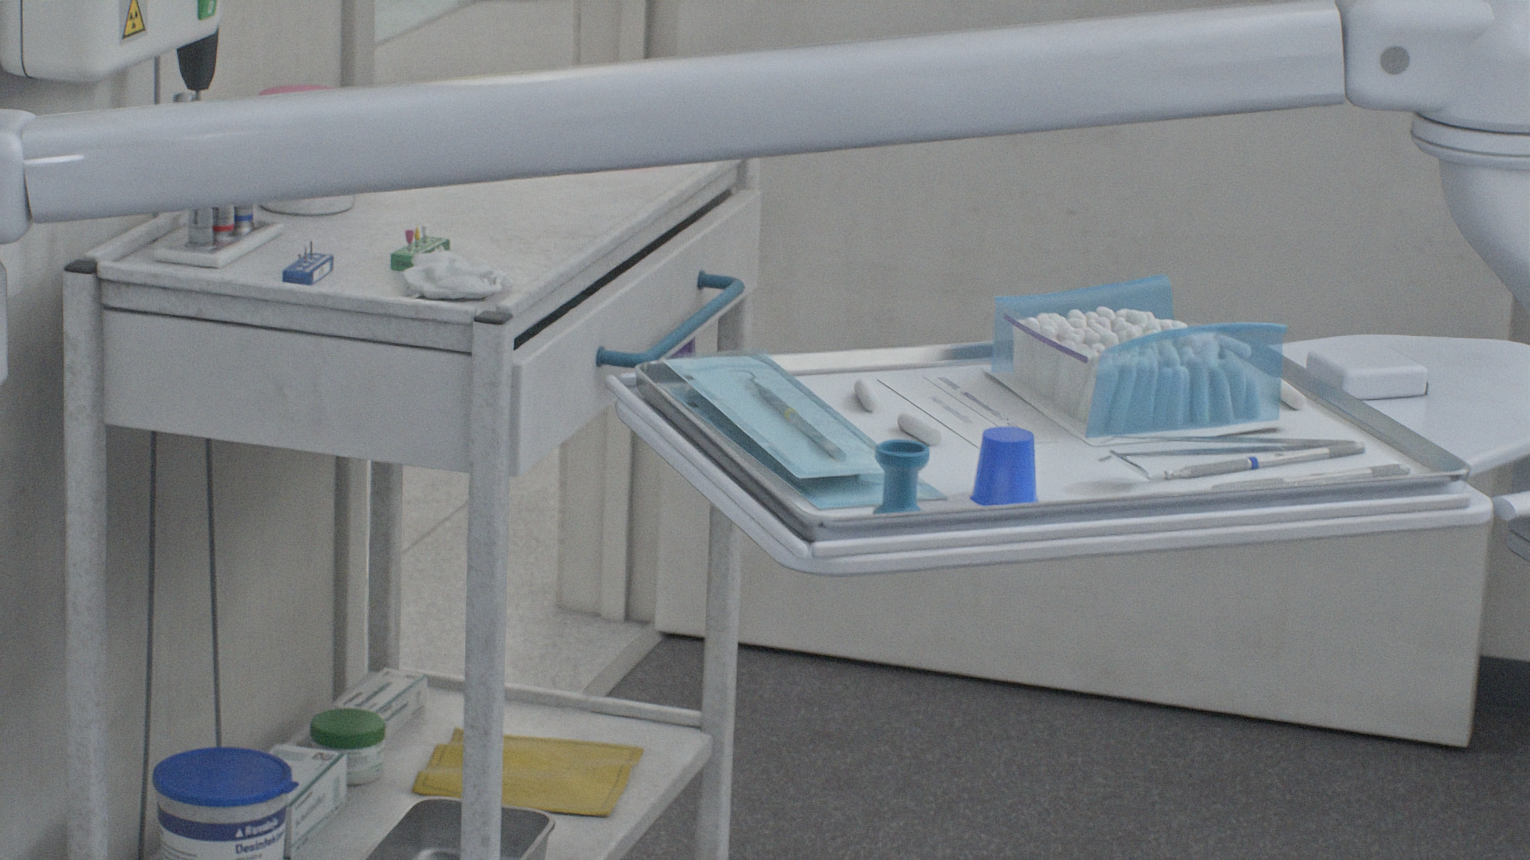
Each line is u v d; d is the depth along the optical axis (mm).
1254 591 4209
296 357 2719
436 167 2432
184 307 2730
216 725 3082
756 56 2440
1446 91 2402
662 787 3210
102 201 2441
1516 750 4208
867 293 4247
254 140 2428
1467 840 3961
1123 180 4131
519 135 2425
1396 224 4059
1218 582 4219
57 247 2860
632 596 4475
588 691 4252
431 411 2700
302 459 3365
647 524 4446
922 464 1928
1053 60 2409
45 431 2878
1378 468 2043
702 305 3068
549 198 3023
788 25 4193
